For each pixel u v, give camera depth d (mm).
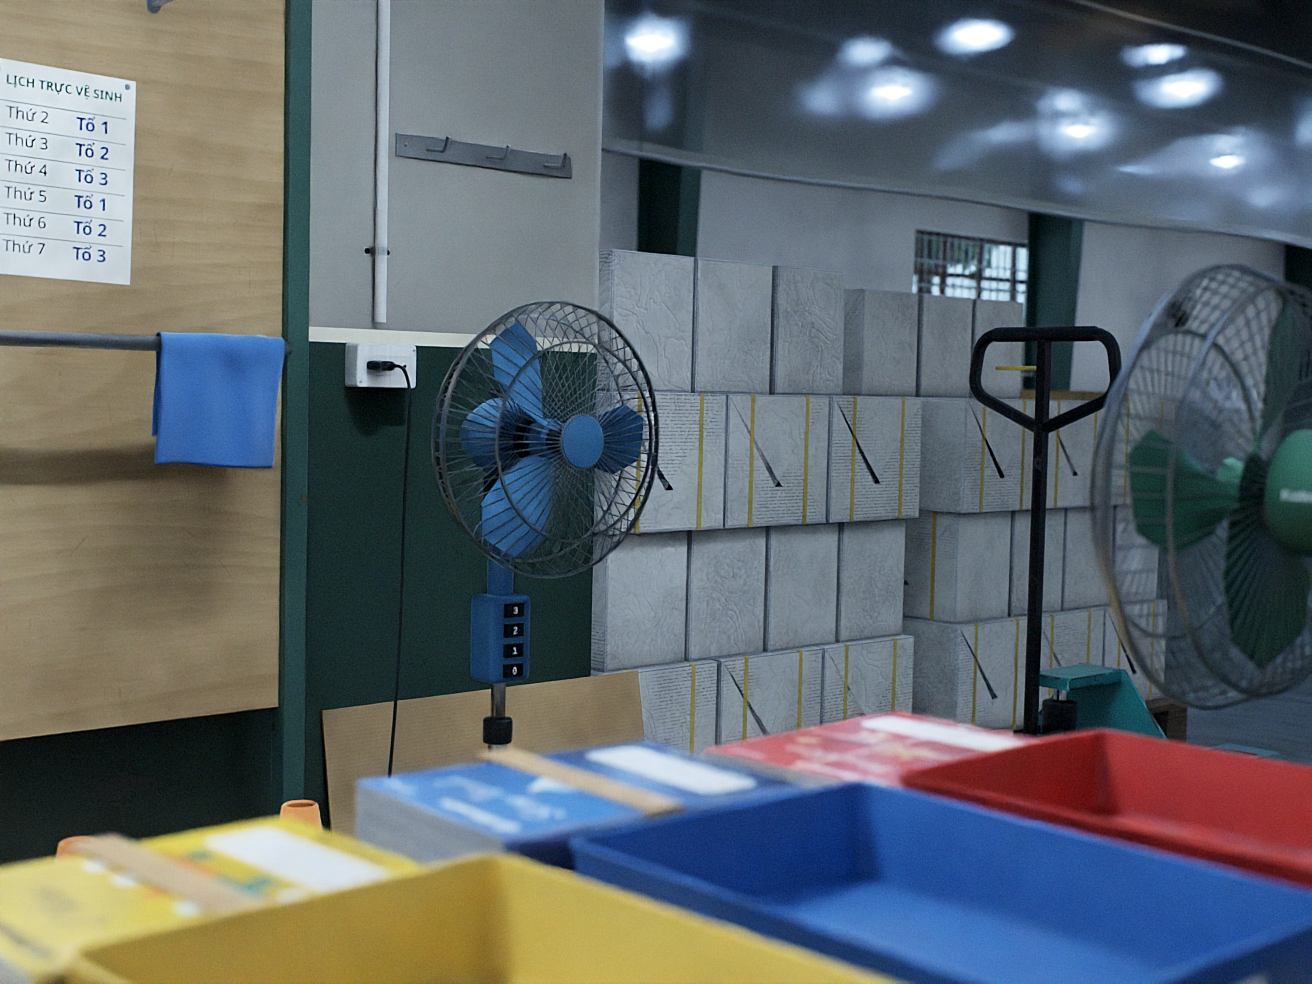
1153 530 1492
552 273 3169
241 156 2611
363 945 870
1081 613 4978
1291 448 1523
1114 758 1310
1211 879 934
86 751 2610
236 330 2623
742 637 3995
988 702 4699
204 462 2480
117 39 2468
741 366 3942
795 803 1085
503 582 2682
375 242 2893
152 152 2514
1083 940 992
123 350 2501
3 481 2393
